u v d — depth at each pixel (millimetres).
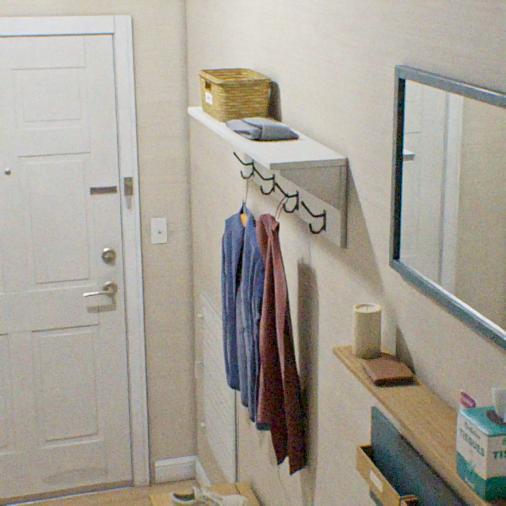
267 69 3398
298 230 3226
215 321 4362
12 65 4346
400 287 2503
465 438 1961
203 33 4200
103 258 4657
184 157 4644
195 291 4769
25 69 4370
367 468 2673
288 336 3224
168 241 4727
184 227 4730
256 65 3515
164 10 4453
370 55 2562
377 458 2713
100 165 4553
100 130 4513
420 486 2463
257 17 3457
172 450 5007
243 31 3634
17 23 4291
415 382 2414
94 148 4526
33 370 4716
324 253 3011
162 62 4508
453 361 2263
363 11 2582
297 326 3320
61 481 4894
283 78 3243
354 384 2865
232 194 3971
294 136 3011
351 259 2804
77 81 4435
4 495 4836
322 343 3097
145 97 4528
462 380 2230
